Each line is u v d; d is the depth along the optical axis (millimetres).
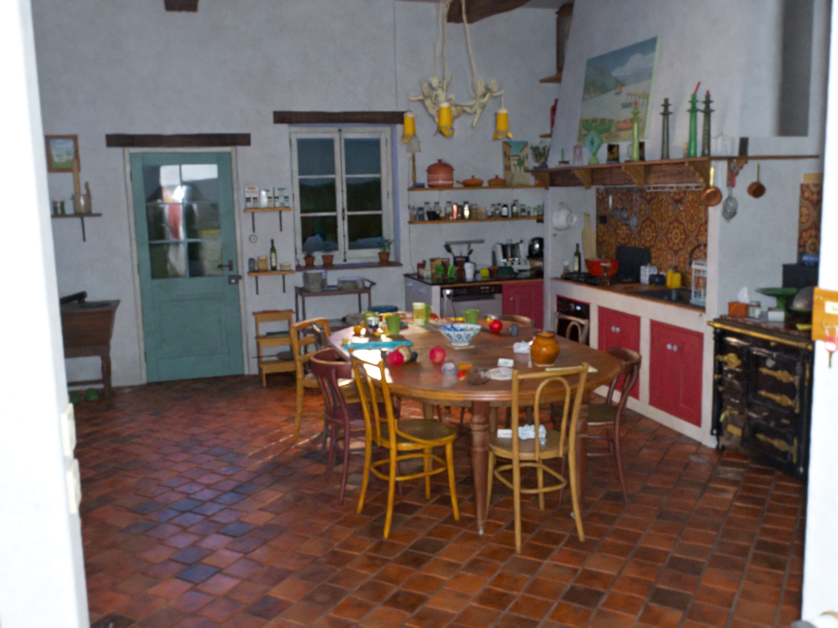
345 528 4050
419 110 7740
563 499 4343
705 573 3478
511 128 8091
